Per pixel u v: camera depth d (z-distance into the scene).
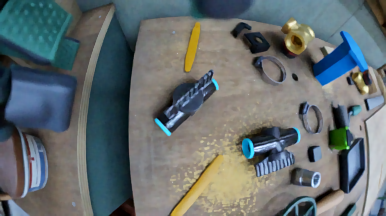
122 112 0.292
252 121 0.198
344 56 0.146
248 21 0.268
